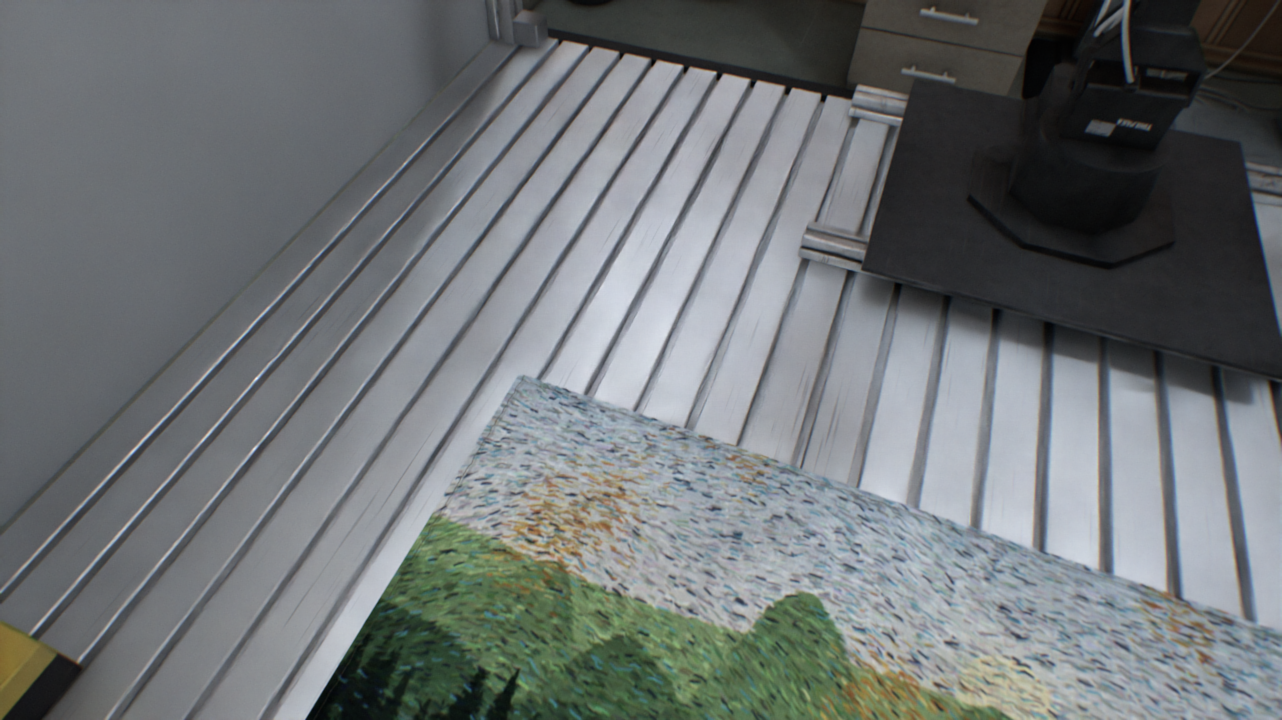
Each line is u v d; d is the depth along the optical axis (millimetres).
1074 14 2464
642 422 679
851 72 2199
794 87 1037
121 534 615
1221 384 705
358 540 609
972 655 547
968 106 935
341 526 617
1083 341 738
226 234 752
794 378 711
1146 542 603
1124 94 705
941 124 911
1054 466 648
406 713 524
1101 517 630
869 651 549
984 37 1990
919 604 571
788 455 657
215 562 597
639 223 854
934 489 635
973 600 573
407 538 610
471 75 1057
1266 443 661
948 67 2081
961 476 642
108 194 621
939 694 530
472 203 879
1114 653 547
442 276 802
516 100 1016
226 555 601
